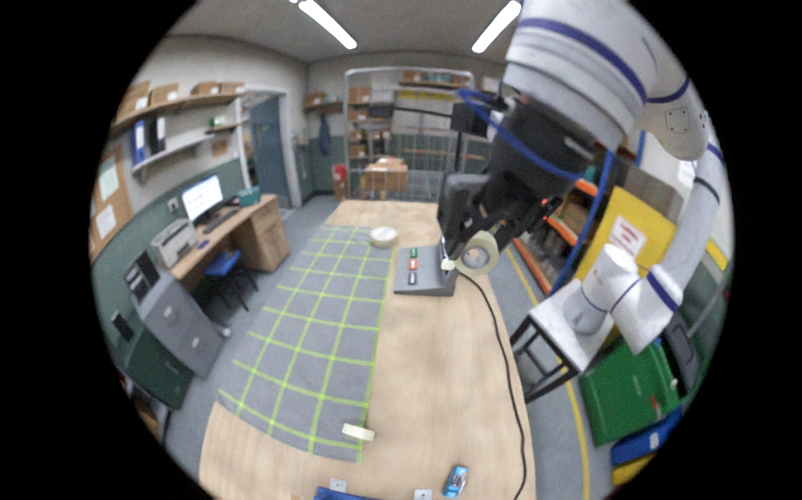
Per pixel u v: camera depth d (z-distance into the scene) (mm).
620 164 859
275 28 828
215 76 725
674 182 391
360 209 1054
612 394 483
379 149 3085
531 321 563
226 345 945
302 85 2334
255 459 115
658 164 521
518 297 1643
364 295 547
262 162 2763
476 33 1362
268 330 398
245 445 132
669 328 275
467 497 117
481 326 469
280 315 447
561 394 810
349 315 482
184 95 481
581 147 75
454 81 2270
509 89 2423
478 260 230
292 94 2176
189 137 769
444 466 186
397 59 2278
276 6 471
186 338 580
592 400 622
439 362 386
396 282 578
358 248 742
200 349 683
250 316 1244
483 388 326
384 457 201
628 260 350
